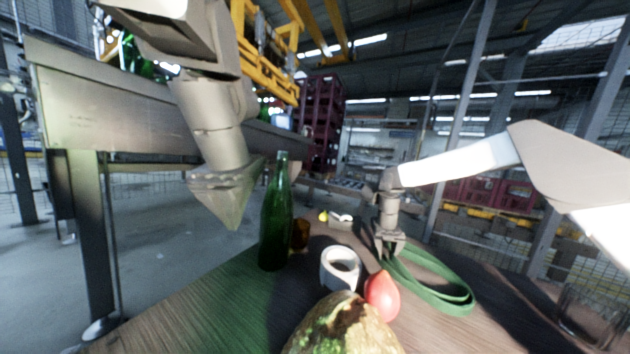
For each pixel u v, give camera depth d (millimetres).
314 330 184
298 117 2609
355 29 4541
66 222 1021
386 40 4912
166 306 243
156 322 221
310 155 2562
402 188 409
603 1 3161
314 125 2465
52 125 374
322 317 194
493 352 244
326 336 172
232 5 893
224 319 237
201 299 262
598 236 155
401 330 257
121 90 457
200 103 145
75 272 853
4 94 1022
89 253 554
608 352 270
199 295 268
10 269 819
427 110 2634
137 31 116
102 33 1089
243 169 189
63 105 381
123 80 441
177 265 995
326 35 4916
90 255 557
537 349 258
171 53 140
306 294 299
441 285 374
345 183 2896
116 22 721
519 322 304
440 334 260
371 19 4304
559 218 1104
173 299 255
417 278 387
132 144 496
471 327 280
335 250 396
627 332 316
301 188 3746
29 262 874
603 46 4116
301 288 311
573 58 4637
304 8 2683
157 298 779
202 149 171
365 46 5330
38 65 361
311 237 510
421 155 5450
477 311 315
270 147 1085
